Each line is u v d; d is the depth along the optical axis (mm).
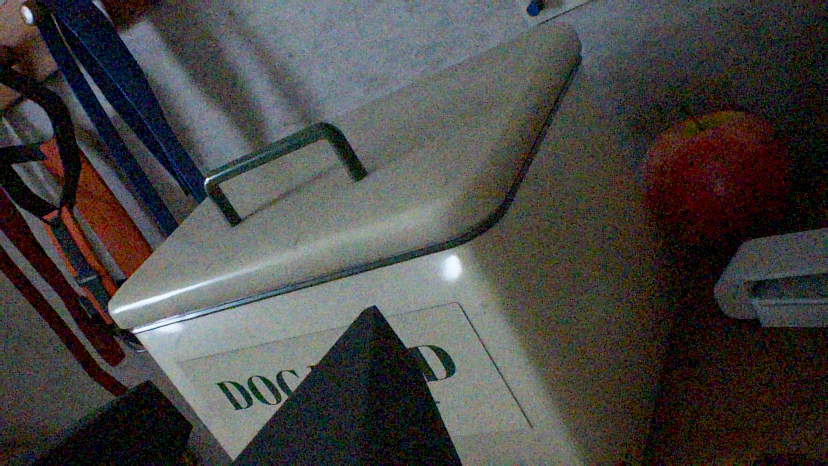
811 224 459
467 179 324
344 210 378
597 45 542
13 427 1516
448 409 395
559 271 359
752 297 417
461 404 389
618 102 559
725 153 444
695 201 455
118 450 109
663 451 389
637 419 389
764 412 373
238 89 727
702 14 497
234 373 460
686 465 374
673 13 505
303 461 57
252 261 396
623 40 532
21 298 1183
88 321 977
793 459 344
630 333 404
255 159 425
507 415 379
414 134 412
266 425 70
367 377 68
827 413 353
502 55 438
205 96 753
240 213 480
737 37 495
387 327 93
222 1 676
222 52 710
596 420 366
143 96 698
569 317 357
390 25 612
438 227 328
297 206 426
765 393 381
